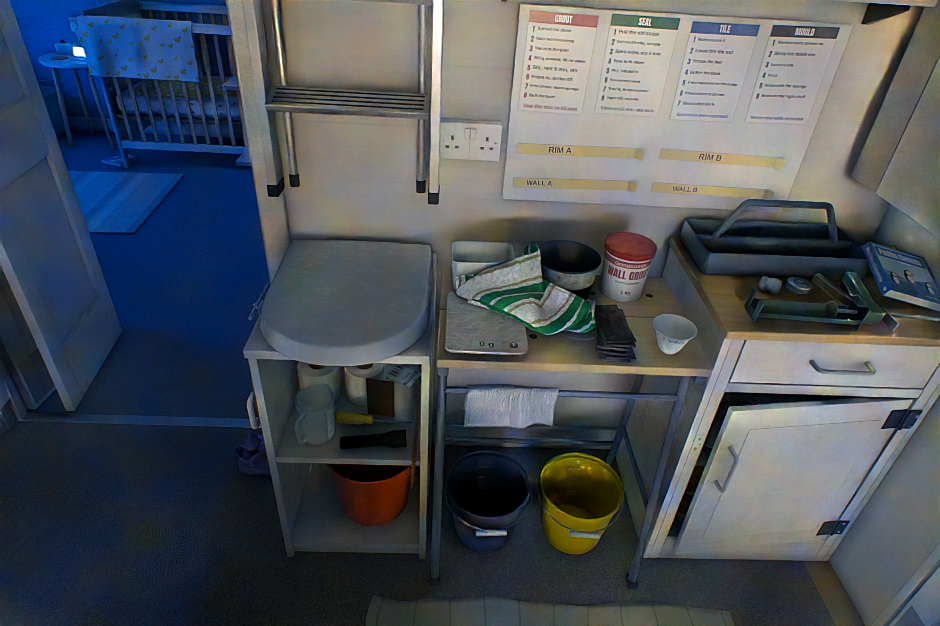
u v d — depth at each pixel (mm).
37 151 1851
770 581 1674
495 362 1202
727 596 1629
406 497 1685
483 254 1453
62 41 3803
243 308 2596
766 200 1408
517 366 1208
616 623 1548
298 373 1539
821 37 1311
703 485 1451
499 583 1621
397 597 1572
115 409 2063
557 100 1378
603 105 1386
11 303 1897
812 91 1377
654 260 1640
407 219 1557
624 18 1283
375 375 1540
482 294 1307
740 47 1320
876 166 1368
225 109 3587
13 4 3815
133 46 3336
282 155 1454
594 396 1340
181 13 3861
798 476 1482
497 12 1284
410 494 1762
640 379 1630
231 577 1590
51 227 1937
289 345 1189
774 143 1446
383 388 1505
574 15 1277
